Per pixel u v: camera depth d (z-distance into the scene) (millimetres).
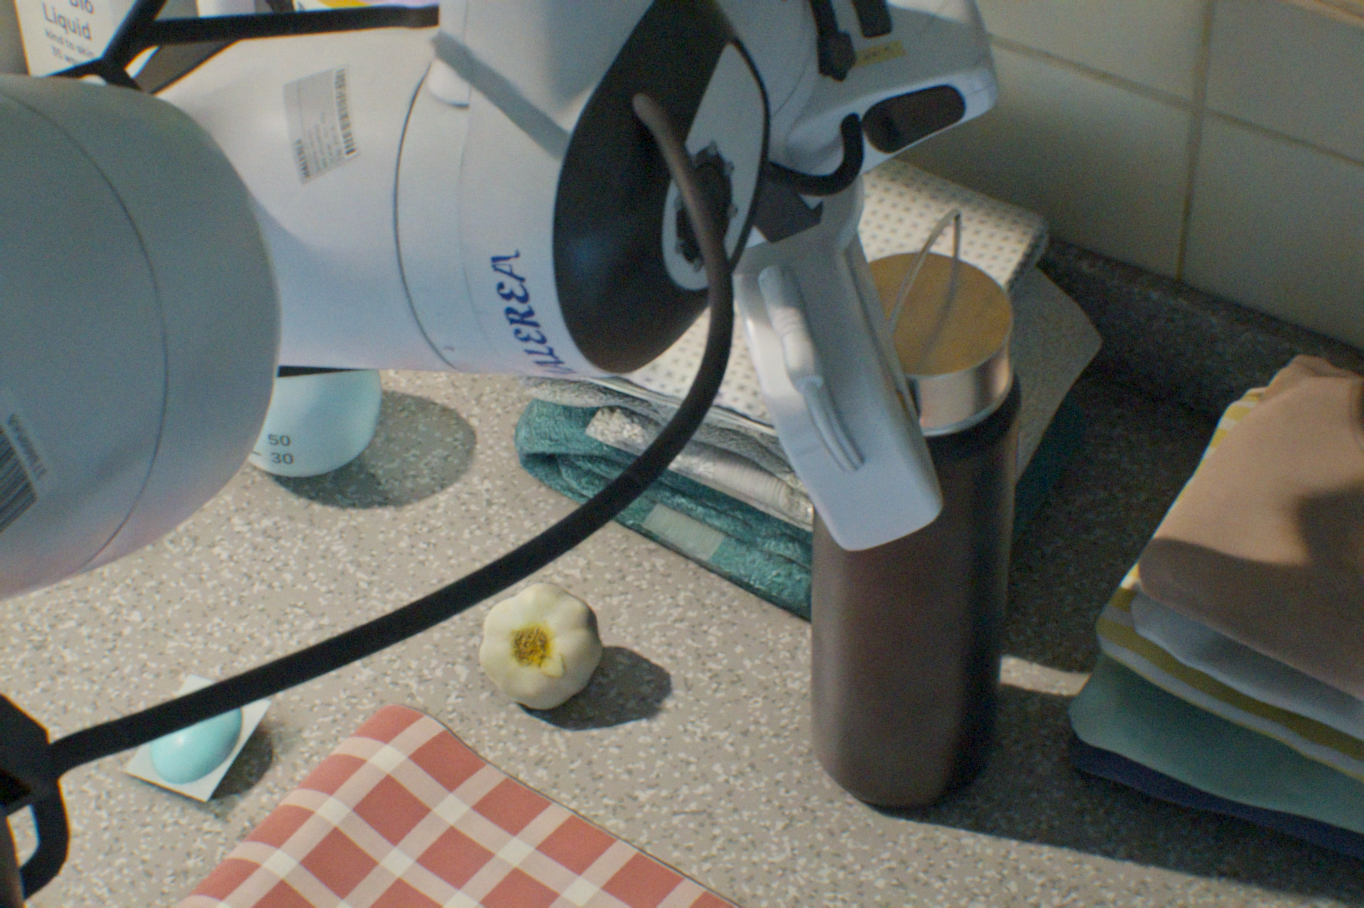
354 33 912
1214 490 1242
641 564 1354
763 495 1297
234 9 1417
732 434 1303
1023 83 1355
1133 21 1301
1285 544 1228
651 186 855
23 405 612
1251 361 1368
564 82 856
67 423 624
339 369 940
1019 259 1315
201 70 907
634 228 855
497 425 1413
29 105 654
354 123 875
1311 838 1232
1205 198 1343
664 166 857
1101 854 1243
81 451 630
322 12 818
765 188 960
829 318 1003
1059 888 1233
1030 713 1293
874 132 974
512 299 861
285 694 1310
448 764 1269
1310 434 1260
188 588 1352
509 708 1302
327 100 882
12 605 1347
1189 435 1398
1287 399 1269
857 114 968
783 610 1335
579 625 1284
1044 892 1232
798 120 962
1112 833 1250
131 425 643
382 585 1350
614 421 1326
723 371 756
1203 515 1232
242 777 1281
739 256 897
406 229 866
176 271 655
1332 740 1198
